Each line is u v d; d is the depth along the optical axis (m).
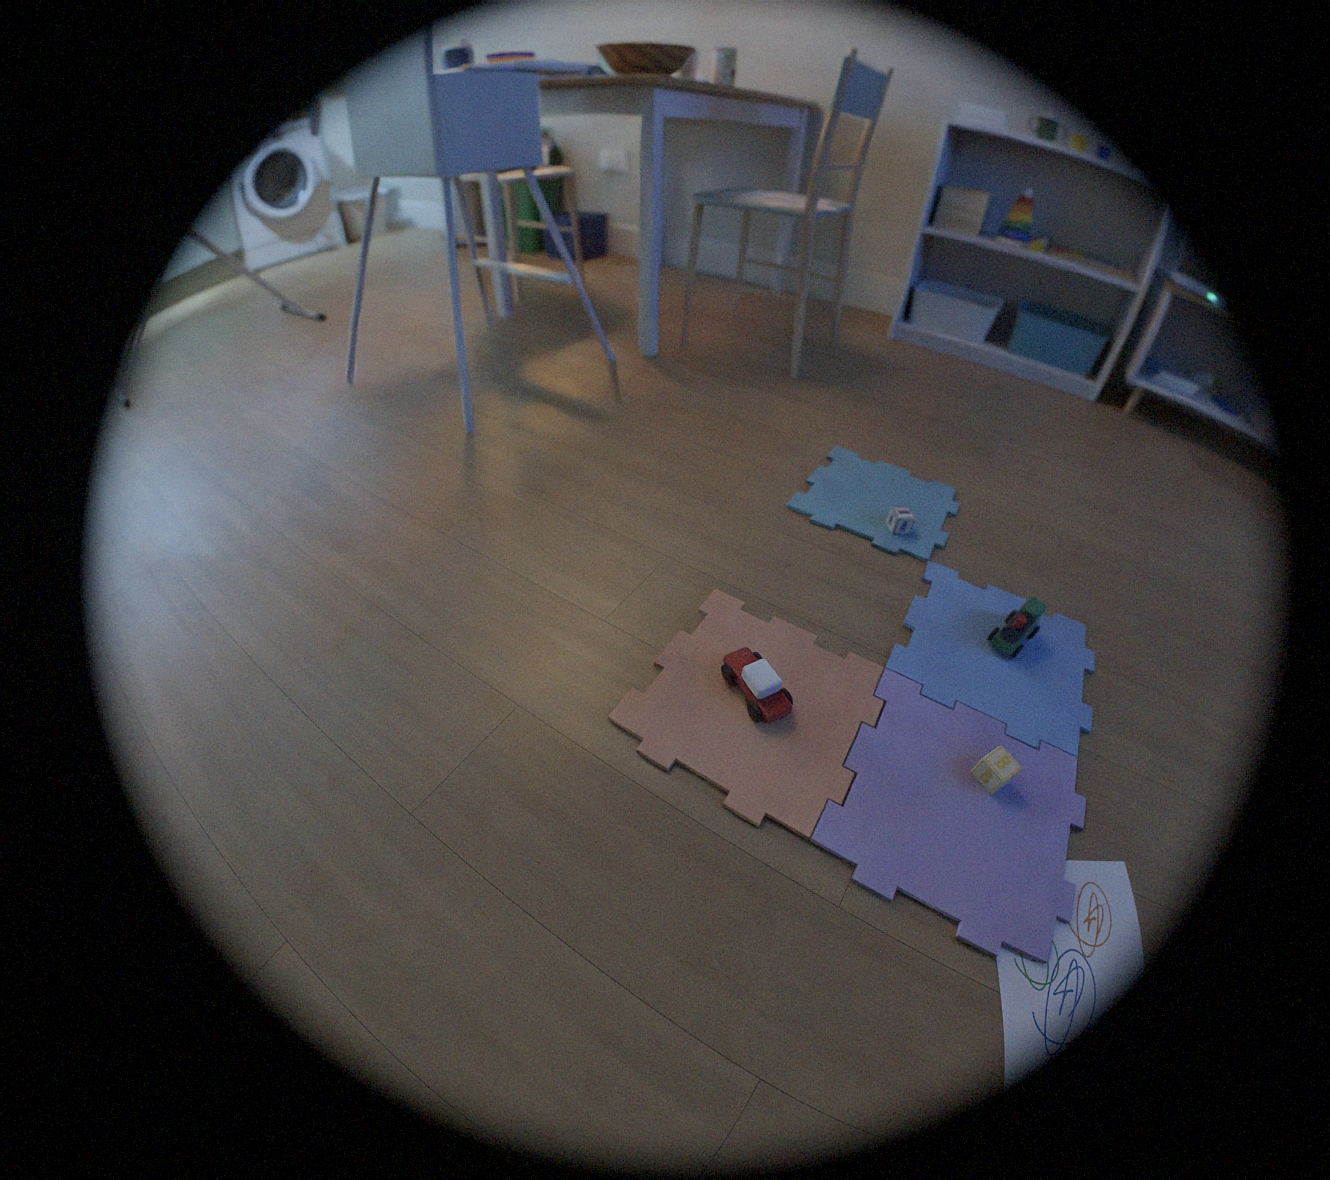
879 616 0.884
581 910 0.543
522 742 0.684
